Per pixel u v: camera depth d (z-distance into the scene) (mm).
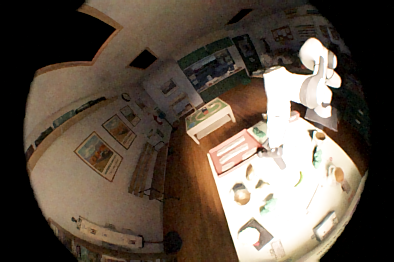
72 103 593
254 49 3032
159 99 4053
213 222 907
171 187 1779
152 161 2091
